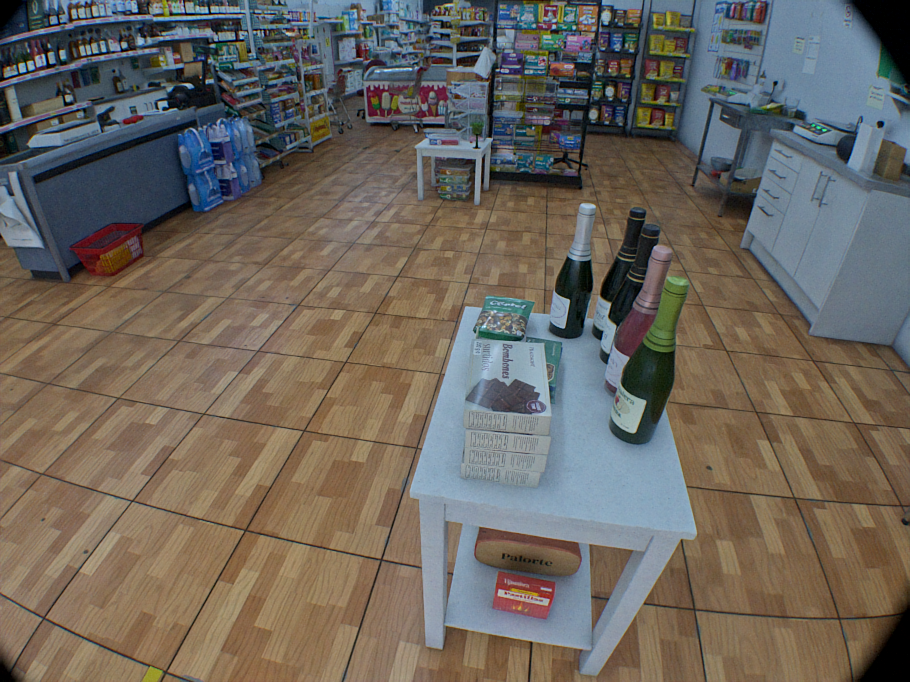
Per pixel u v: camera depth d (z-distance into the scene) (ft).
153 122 11.165
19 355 7.212
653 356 2.451
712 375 6.742
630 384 2.580
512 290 8.916
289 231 11.505
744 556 4.350
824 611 3.789
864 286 6.918
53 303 8.682
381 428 5.899
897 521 4.479
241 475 5.276
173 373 6.832
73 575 4.147
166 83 17.247
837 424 5.818
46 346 7.431
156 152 11.471
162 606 3.975
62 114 13.268
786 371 6.796
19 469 5.209
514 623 3.442
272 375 6.794
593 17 12.077
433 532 2.744
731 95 12.410
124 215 10.769
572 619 3.453
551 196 13.739
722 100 12.982
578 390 3.179
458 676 3.574
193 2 17.564
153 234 11.583
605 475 2.578
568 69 12.603
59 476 5.161
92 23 13.049
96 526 4.632
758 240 9.840
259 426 5.931
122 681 3.394
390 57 44.775
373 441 5.726
